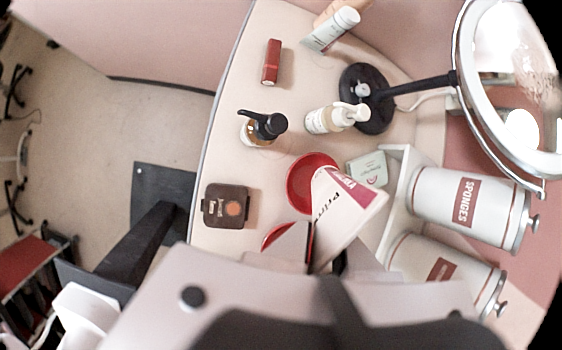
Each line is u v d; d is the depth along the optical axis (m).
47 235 0.687
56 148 0.729
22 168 0.605
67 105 0.715
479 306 0.086
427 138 0.325
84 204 0.849
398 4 0.159
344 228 0.071
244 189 0.257
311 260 0.080
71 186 0.804
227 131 0.257
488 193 0.124
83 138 0.798
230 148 0.262
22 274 0.274
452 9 0.100
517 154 0.063
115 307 0.240
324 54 0.276
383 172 0.321
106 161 0.870
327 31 0.200
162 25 0.342
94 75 0.749
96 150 0.840
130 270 0.365
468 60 0.094
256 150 0.271
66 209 0.802
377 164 0.314
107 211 0.905
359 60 0.295
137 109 0.884
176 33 0.386
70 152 0.776
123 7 0.234
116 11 0.240
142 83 0.860
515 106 0.056
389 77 0.319
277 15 0.245
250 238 0.288
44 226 0.694
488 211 0.119
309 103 0.281
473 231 0.143
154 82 0.834
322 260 0.070
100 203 0.886
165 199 0.991
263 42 0.249
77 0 0.137
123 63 0.579
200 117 0.992
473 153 0.218
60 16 0.154
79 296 0.195
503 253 0.119
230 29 0.365
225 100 0.250
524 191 0.070
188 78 0.754
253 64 0.251
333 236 0.075
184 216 1.032
